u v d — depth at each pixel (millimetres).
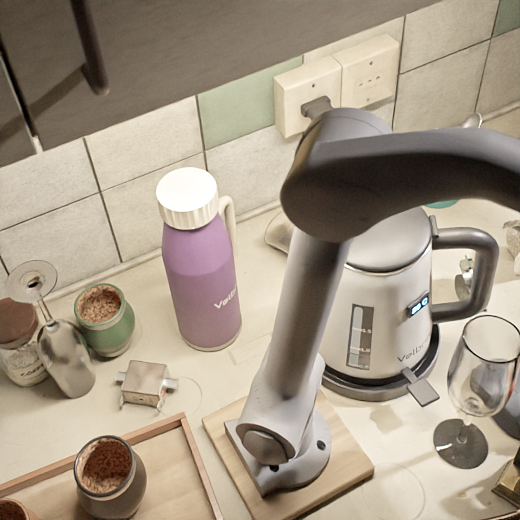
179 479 849
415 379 855
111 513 780
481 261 802
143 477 799
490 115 1177
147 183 982
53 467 861
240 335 973
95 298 972
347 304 799
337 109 504
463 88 1114
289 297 602
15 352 984
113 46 443
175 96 488
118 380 934
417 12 972
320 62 952
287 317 623
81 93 456
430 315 855
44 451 900
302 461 813
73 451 895
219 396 917
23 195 911
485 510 792
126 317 935
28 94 442
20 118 451
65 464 862
